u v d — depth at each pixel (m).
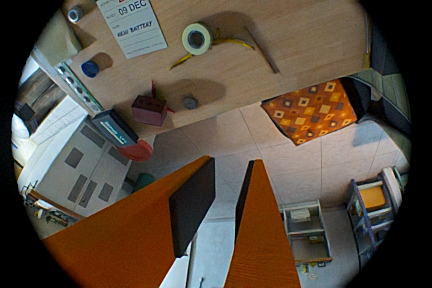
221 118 1.510
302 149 1.727
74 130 1.464
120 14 0.307
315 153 1.757
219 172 2.201
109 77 0.418
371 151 1.657
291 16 0.289
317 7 0.271
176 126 0.532
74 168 1.373
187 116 0.497
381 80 0.512
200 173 0.052
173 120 0.514
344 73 0.356
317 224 2.740
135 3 0.292
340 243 2.411
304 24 0.296
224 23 0.312
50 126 1.809
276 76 0.382
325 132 0.832
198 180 0.051
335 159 1.806
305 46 0.326
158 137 1.780
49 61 0.374
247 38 0.328
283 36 0.318
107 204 1.565
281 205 2.824
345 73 0.355
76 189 1.344
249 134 1.631
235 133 1.637
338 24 0.285
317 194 2.466
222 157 1.949
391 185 1.706
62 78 0.424
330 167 1.925
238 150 1.828
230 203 2.946
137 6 0.296
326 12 0.274
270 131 1.577
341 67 0.347
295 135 0.868
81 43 0.353
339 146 1.645
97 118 0.467
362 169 1.912
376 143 1.561
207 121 1.551
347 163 1.844
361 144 1.593
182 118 0.504
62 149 1.316
